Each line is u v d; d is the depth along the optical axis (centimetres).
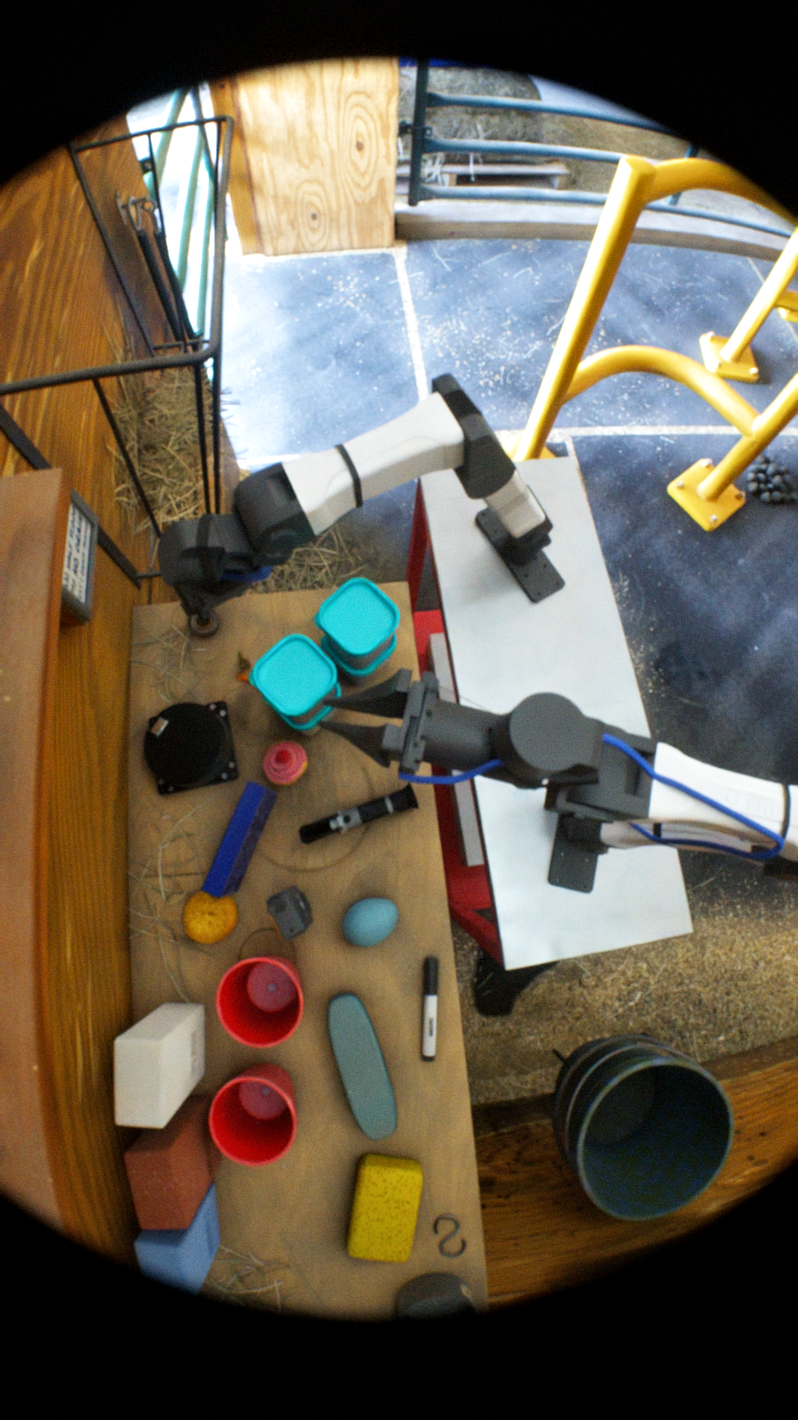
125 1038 56.9
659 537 189.9
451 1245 63.6
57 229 64.1
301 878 77.0
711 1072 135.9
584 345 138.6
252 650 86.2
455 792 141.0
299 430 200.7
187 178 154.1
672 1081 98.5
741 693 174.5
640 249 234.2
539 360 211.7
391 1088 65.7
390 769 81.3
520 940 79.8
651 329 218.5
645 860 83.0
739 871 159.1
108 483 81.9
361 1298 61.0
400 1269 62.5
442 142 190.9
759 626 181.1
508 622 93.5
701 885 158.0
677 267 231.5
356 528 189.6
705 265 233.1
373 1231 60.2
